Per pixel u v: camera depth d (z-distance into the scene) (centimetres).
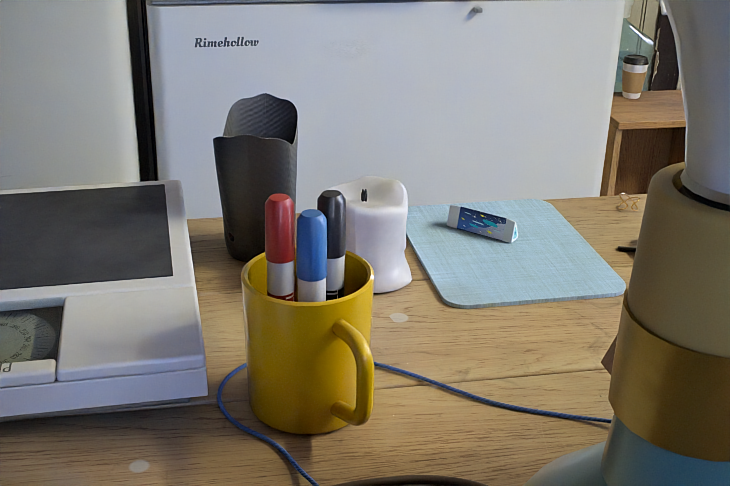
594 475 24.2
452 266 81.4
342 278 60.9
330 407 59.7
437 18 207.4
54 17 189.8
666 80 294.0
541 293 77.4
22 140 198.8
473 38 210.8
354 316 57.9
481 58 213.1
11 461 57.7
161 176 212.7
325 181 218.8
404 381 66.3
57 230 75.5
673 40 288.8
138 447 59.2
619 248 85.5
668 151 267.5
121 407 61.3
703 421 20.8
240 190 77.5
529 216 91.2
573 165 228.6
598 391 65.7
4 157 199.6
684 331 20.3
